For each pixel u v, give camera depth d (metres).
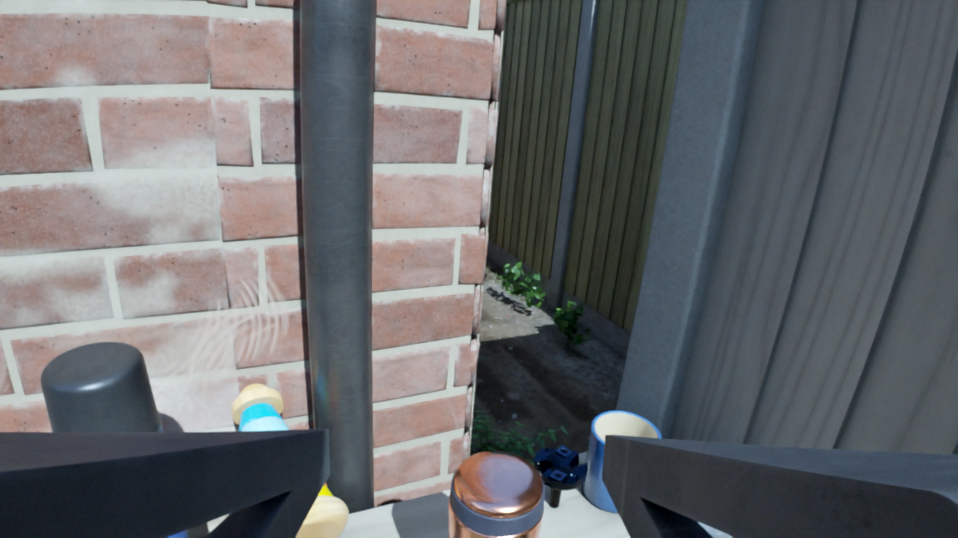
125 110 0.430
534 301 3.146
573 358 2.500
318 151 0.448
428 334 0.645
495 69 0.564
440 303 0.637
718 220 0.653
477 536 0.370
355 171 0.463
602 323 2.665
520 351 2.531
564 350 2.573
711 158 0.627
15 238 0.421
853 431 0.509
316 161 0.452
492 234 3.750
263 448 0.075
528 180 3.225
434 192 0.586
